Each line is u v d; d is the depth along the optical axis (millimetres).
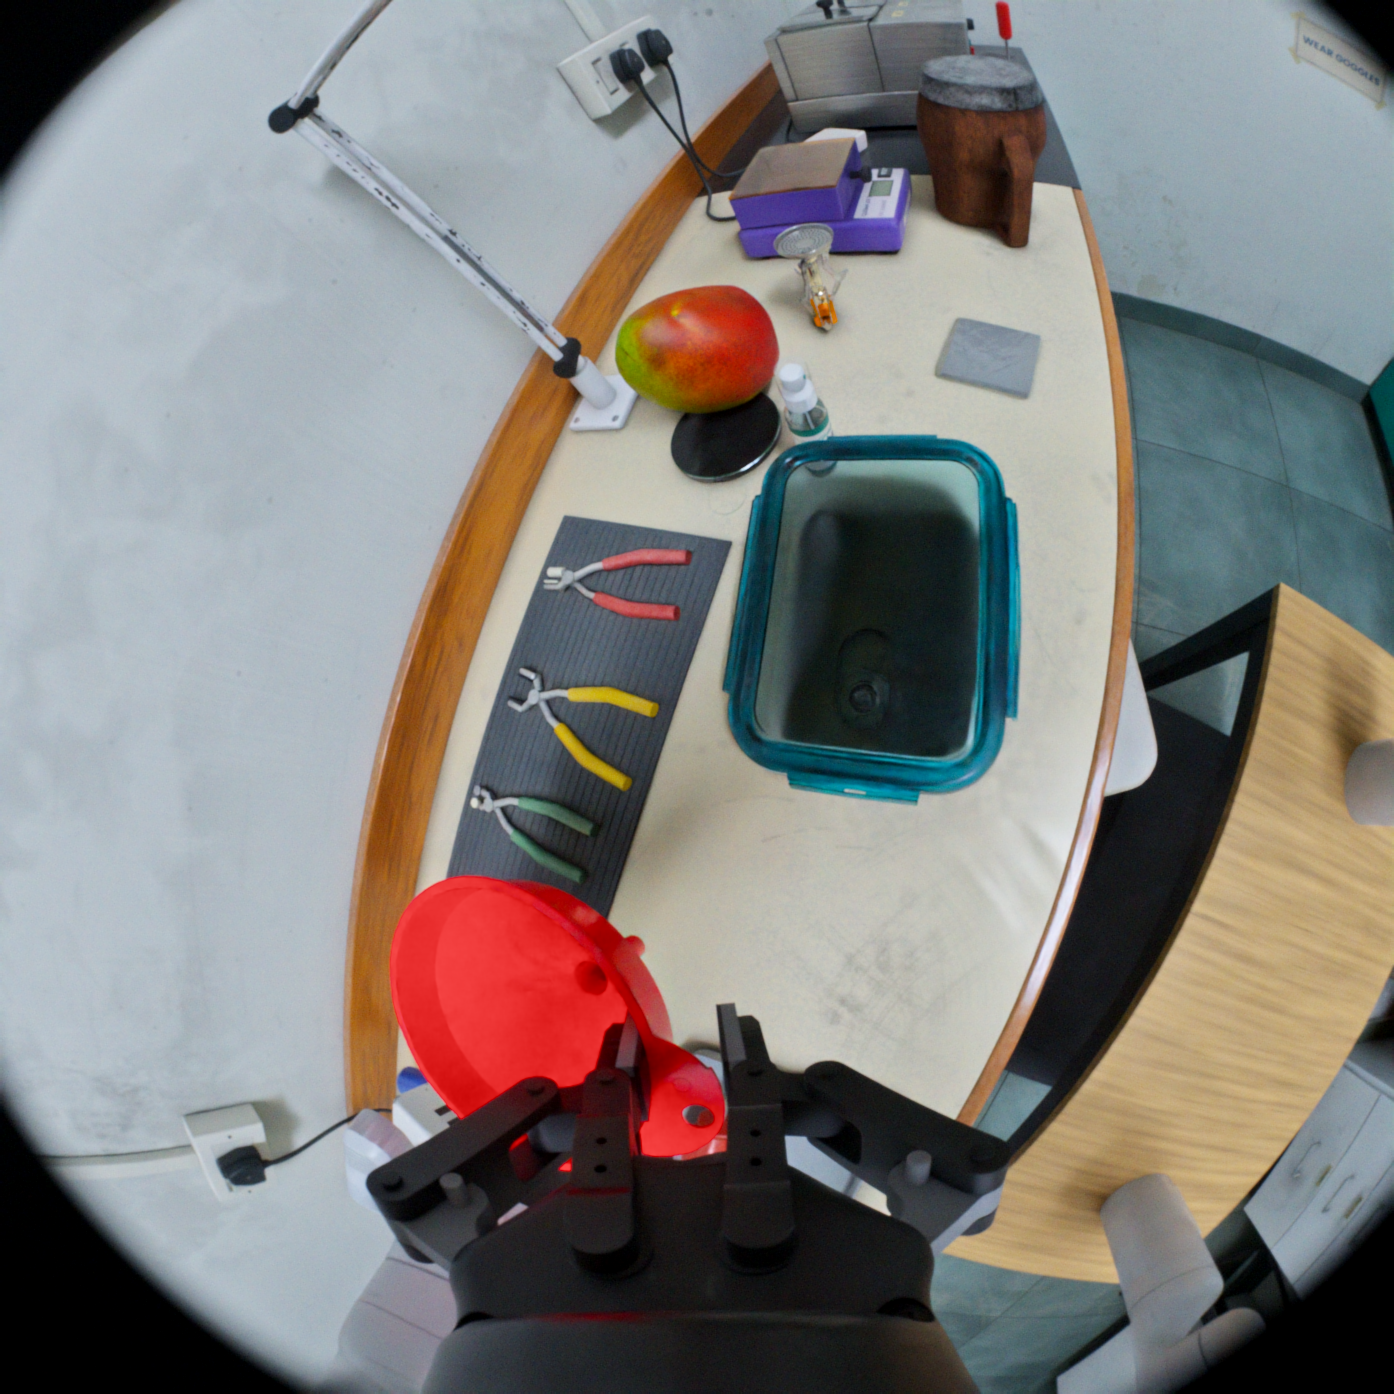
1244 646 414
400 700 374
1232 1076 214
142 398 138
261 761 270
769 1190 53
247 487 231
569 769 370
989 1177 51
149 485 162
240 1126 158
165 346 140
